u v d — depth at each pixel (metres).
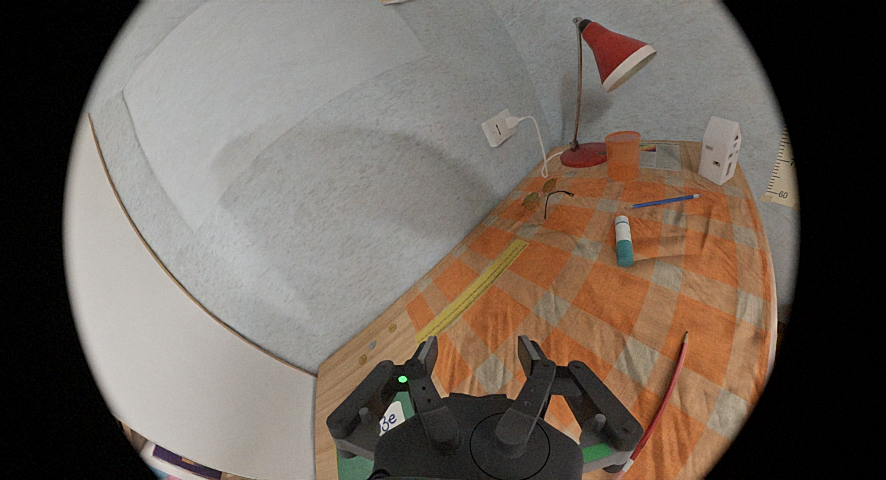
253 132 0.205
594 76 0.292
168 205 0.130
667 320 0.083
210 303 0.207
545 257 0.268
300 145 0.255
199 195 0.172
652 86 0.172
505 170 0.491
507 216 0.421
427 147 0.367
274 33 0.152
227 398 0.117
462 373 0.198
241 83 0.161
